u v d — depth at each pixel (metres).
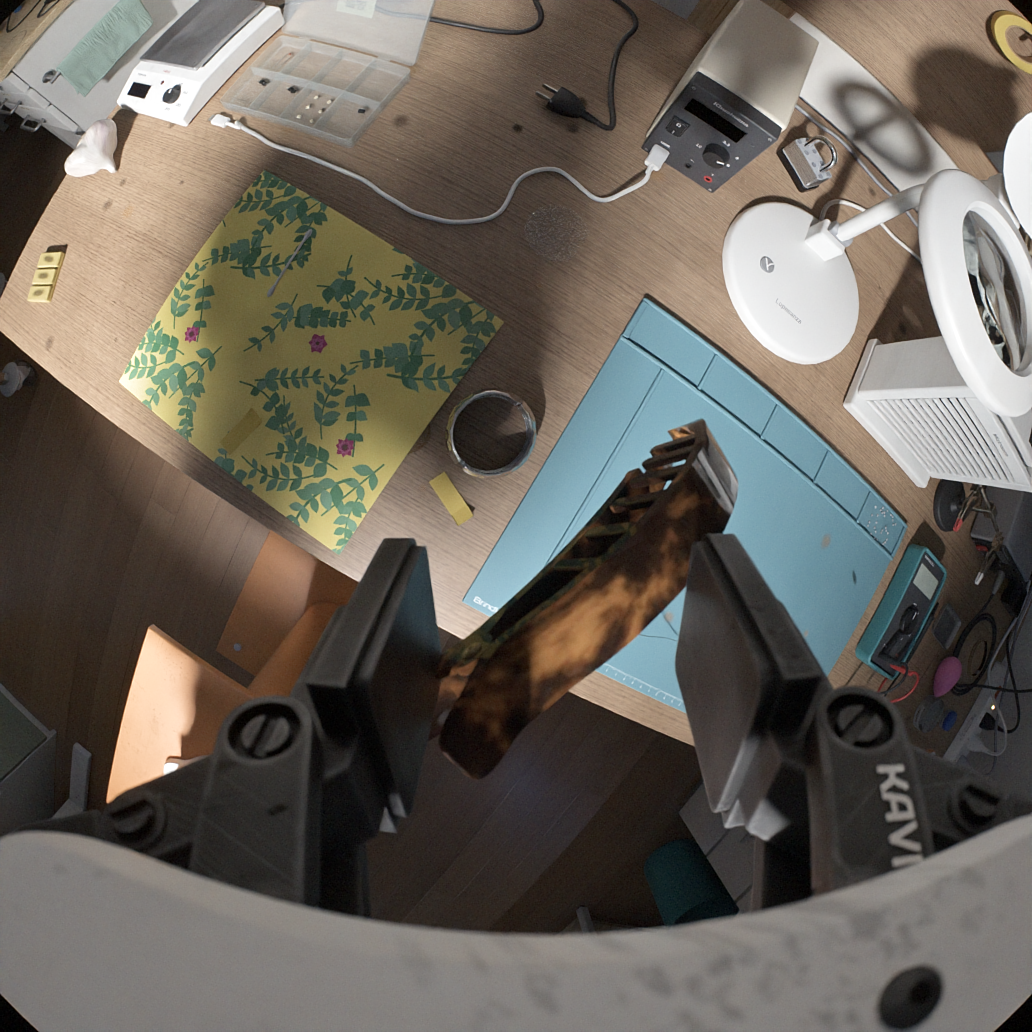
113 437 1.037
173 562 1.100
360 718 0.059
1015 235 0.165
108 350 0.367
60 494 1.028
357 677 0.059
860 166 0.430
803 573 0.476
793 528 0.467
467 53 0.369
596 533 0.105
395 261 0.390
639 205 0.411
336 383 0.398
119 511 1.063
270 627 1.139
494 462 0.427
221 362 0.382
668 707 0.479
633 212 0.412
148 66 0.287
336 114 0.365
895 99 0.335
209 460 0.396
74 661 1.086
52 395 0.989
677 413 0.437
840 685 0.509
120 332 0.367
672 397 0.435
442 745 0.074
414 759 0.076
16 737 0.916
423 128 0.378
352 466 0.409
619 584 0.090
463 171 0.389
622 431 0.433
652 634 0.462
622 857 1.374
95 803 1.143
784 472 0.458
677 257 0.422
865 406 0.444
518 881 1.342
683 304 0.428
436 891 1.315
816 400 0.457
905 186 0.454
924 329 0.466
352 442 0.406
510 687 0.085
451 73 0.371
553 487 0.433
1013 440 0.314
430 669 0.091
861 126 0.416
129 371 0.370
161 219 0.356
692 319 0.431
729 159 0.348
